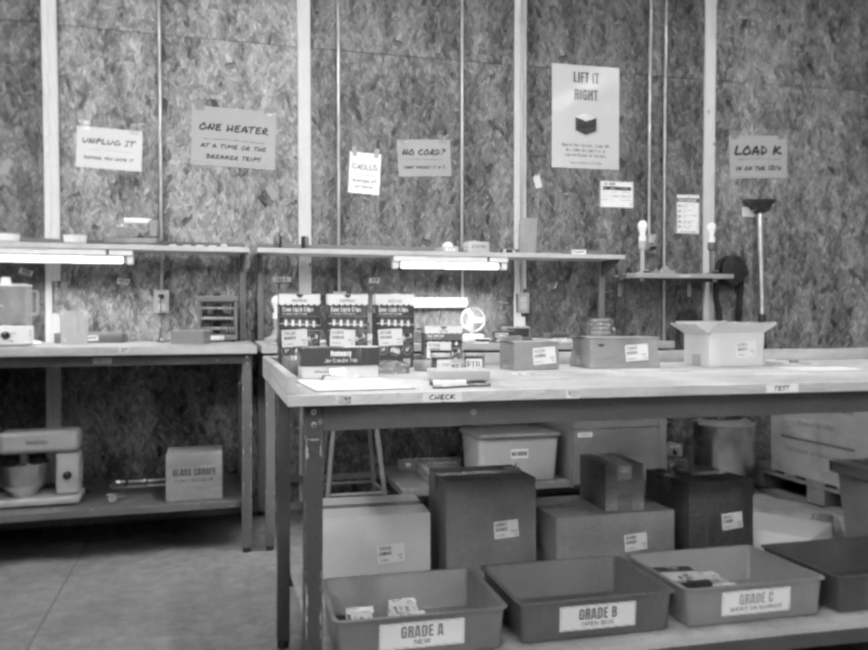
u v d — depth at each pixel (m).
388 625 1.865
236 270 4.248
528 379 2.119
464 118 4.558
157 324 4.150
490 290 4.608
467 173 4.566
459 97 4.550
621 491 2.531
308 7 4.313
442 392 1.785
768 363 2.832
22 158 3.987
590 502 2.636
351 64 4.393
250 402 3.538
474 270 4.582
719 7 4.964
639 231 4.631
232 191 4.239
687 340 2.748
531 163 4.663
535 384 1.965
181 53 4.169
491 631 1.925
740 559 2.436
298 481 4.251
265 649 2.523
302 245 4.080
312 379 2.128
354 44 4.396
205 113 4.197
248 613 2.826
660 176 4.875
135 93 4.115
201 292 4.204
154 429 4.152
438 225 4.526
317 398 1.715
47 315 4.003
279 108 4.297
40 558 3.491
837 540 2.526
